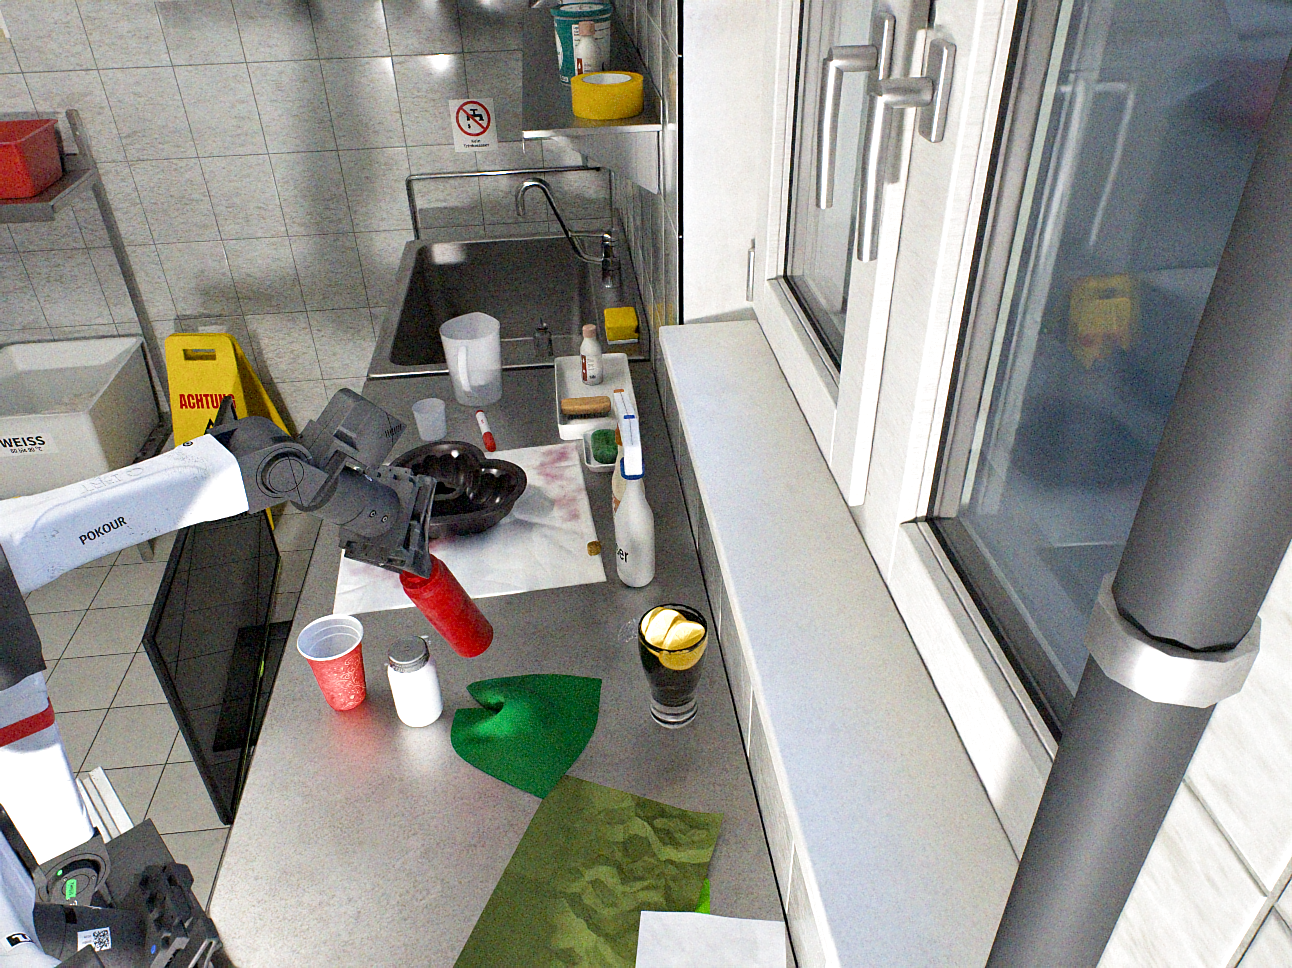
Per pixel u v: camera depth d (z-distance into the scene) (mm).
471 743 1165
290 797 1110
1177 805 299
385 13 2643
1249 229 161
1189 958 299
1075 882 250
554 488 1623
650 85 1581
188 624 1979
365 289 3082
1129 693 212
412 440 1767
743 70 1305
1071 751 235
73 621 2716
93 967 428
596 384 1915
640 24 1711
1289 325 160
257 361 3182
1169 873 306
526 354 2725
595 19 1641
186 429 2946
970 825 737
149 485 766
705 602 1374
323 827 1075
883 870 707
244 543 2492
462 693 1239
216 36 2631
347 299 3094
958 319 758
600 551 1473
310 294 3071
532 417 1826
